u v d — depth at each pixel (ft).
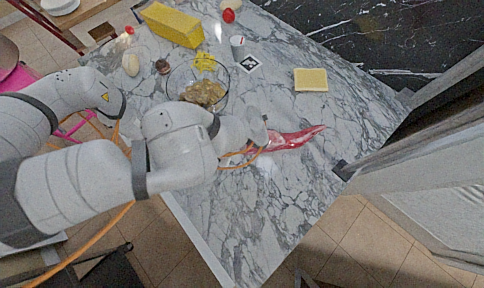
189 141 0.586
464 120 0.798
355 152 1.988
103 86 1.314
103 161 0.480
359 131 2.085
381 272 3.788
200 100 2.211
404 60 2.000
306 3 2.420
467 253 3.107
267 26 2.881
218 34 2.859
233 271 1.605
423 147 2.083
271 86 2.402
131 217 4.453
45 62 6.799
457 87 1.973
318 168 1.936
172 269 3.981
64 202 0.431
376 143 2.018
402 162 2.333
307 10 2.474
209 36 2.850
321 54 2.588
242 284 1.564
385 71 2.225
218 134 0.839
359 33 2.167
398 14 1.786
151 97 2.421
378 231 4.088
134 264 4.052
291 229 1.716
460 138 1.671
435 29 1.659
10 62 3.169
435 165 2.022
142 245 4.196
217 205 1.833
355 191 3.777
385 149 1.264
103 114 1.445
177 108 0.596
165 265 4.017
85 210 0.467
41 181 0.415
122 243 4.233
